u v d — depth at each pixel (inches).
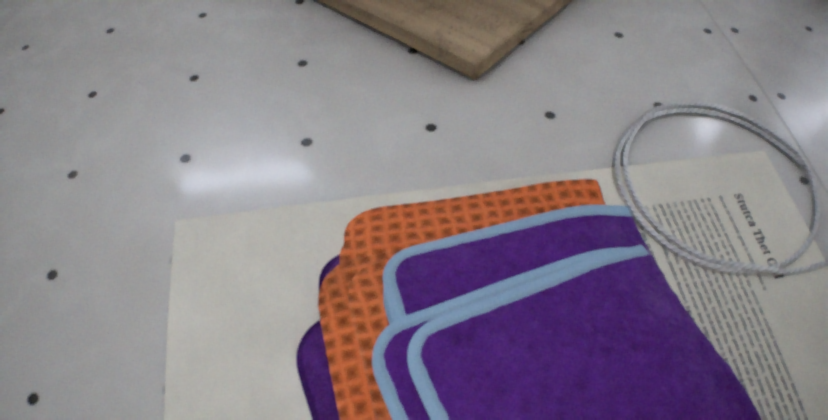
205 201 14.96
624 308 11.95
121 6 20.00
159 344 12.74
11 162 15.90
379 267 13.07
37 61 18.48
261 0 19.78
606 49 18.10
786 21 19.25
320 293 13.01
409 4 18.32
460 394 11.01
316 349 12.44
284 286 13.53
